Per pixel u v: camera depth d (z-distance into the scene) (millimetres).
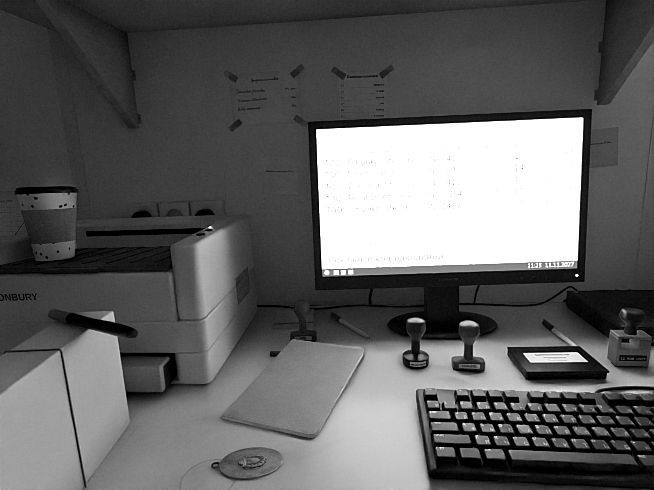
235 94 886
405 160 696
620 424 454
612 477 398
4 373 359
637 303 760
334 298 962
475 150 691
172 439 498
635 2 715
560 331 743
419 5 786
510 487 407
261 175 917
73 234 666
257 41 862
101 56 787
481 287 931
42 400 373
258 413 533
